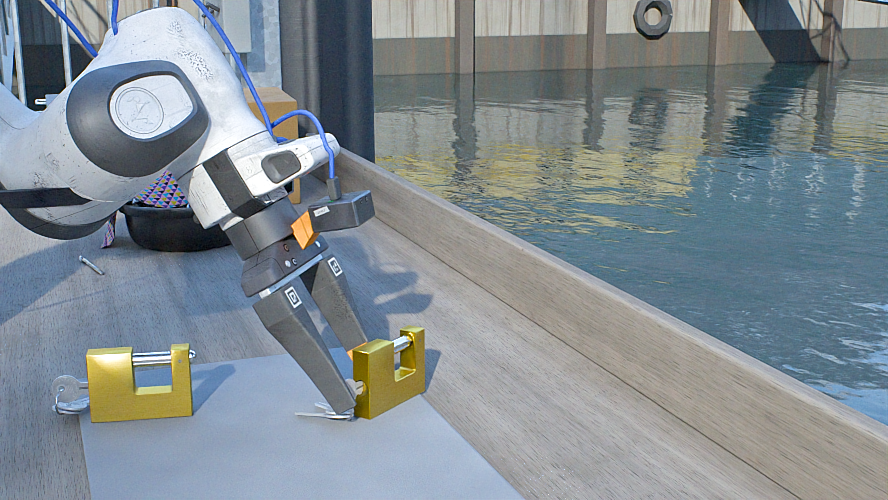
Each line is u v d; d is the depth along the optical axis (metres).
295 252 0.932
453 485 0.831
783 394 0.822
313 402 0.999
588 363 1.113
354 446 0.903
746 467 0.872
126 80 0.833
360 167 1.883
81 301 1.342
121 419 0.957
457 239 1.458
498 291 1.337
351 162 1.936
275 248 0.909
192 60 0.896
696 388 0.934
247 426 0.945
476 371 1.091
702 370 0.923
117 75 0.835
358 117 4.025
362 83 4.017
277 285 0.910
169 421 0.957
